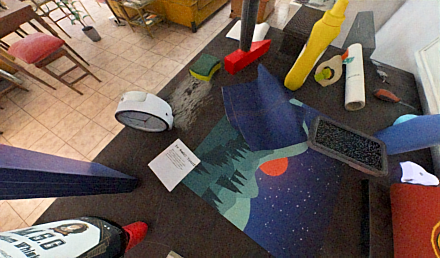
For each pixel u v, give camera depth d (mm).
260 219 228
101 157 272
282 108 272
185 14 1932
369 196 235
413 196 202
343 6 209
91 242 108
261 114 318
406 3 618
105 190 188
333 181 258
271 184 254
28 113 1403
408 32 536
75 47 1935
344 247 215
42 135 1291
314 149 284
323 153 279
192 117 321
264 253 210
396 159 285
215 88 364
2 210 991
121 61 1803
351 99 320
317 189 251
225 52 435
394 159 285
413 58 464
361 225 227
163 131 294
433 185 261
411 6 577
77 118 1388
